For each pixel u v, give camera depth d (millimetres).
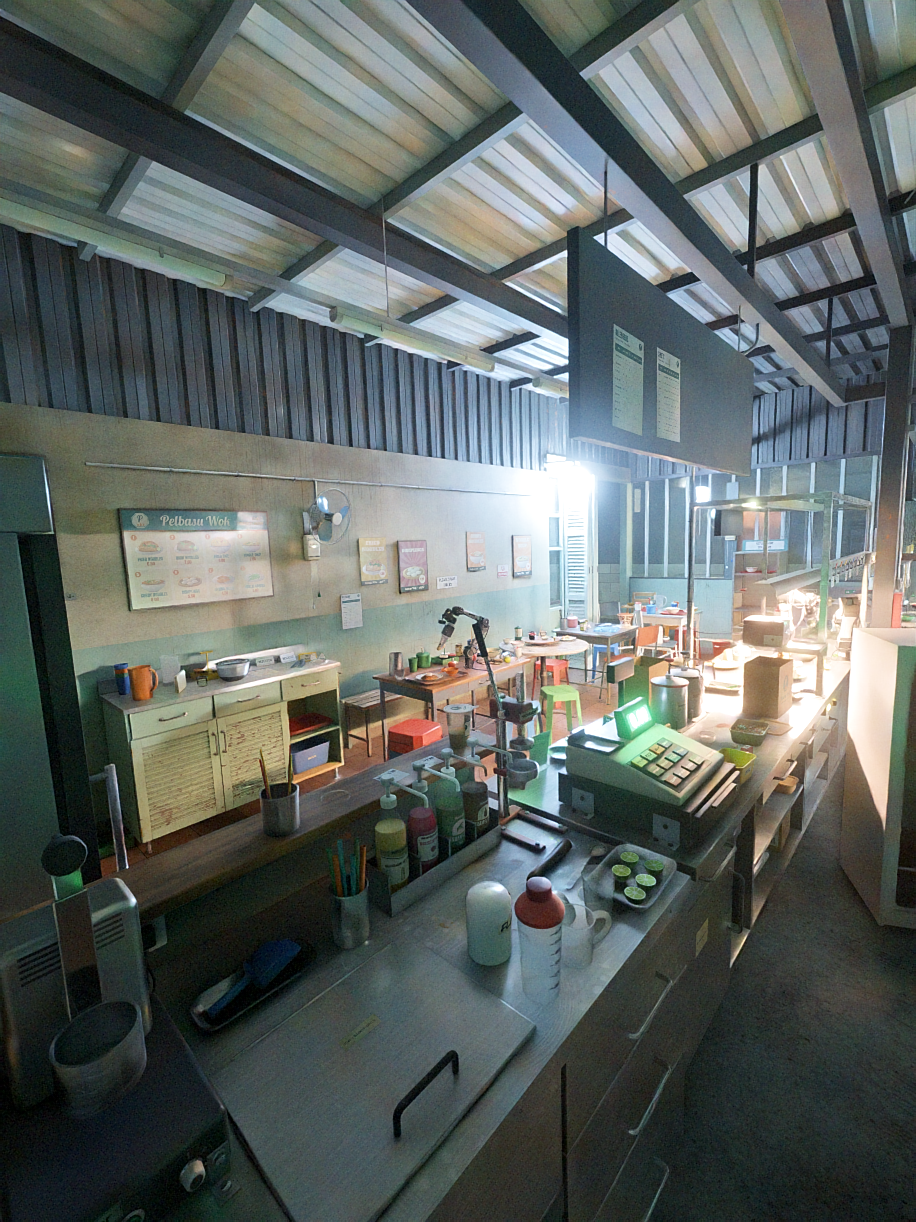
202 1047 910
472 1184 732
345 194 2725
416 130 2323
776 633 2641
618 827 1554
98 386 3215
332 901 1118
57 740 1150
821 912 2434
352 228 2728
